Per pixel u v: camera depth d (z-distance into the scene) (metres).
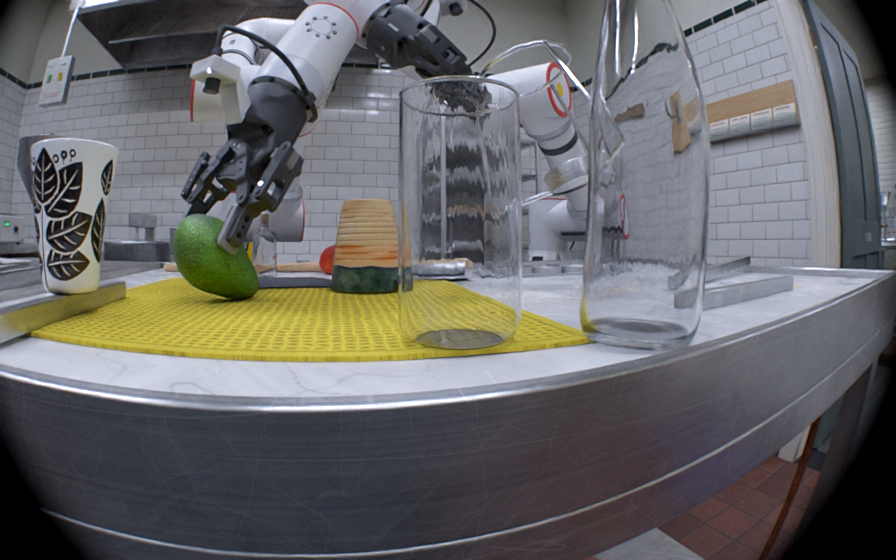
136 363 0.171
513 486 0.137
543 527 0.141
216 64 0.331
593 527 0.148
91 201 0.238
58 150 0.209
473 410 0.133
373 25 0.491
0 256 1.728
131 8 1.987
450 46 0.451
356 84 2.561
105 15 1.666
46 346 0.161
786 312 0.262
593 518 0.148
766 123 1.406
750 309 0.296
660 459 0.157
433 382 0.184
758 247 1.506
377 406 0.126
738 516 0.921
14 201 1.879
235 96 0.367
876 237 1.331
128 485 0.100
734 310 0.301
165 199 2.243
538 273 0.721
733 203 1.655
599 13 2.560
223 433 0.112
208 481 0.109
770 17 1.276
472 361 0.218
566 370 0.194
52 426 0.093
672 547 0.626
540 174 2.103
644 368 0.153
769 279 0.364
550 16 2.947
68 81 1.283
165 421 0.107
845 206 1.132
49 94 1.232
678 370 0.159
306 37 0.430
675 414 0.159
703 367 0.163
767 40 1.328
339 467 0.121
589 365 0.199
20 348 0.145
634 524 0.155
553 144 0.917
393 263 0.475
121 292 0.329
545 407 0.140
